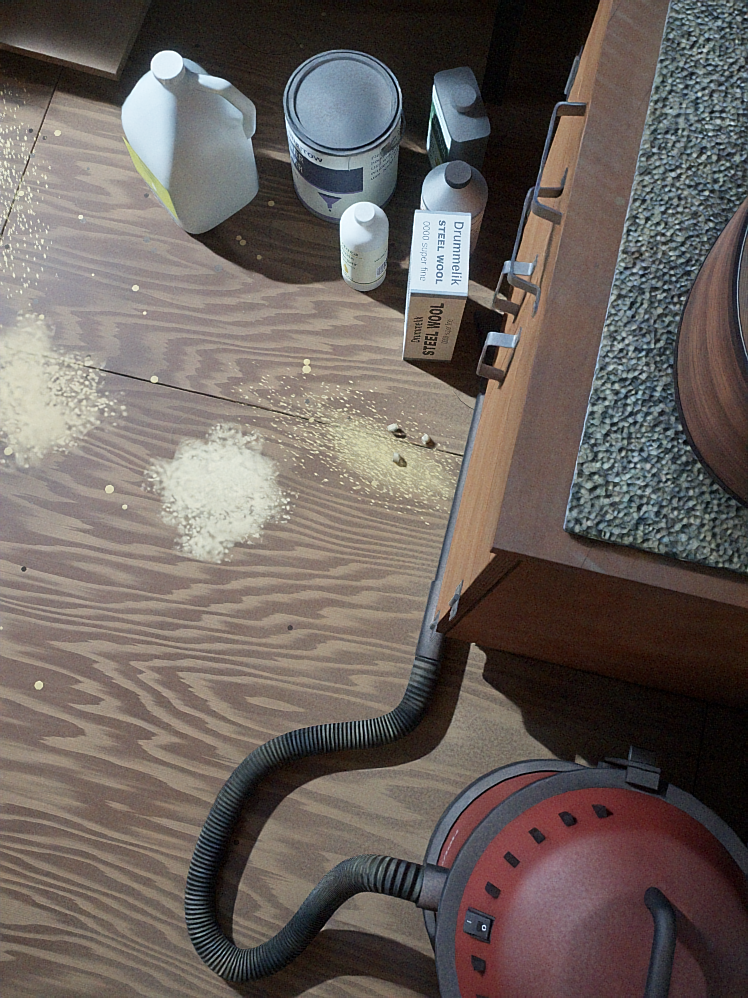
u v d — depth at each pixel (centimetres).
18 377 144.4
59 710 133.5
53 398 143.7
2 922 127.2
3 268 148.4
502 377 106.1
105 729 132.9
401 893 101.8
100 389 144.1
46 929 127.1
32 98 155.2
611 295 61.2
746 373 49.7
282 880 128.7
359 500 140.7
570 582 69.4
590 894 84.7
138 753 132.3
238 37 158.1
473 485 112.5
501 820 95.1
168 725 133.2
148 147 132.3
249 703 133.9
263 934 127.2
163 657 135.2
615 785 96.0
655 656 97.3
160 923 127.4
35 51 147.9
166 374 144.8
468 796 123.0
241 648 135.6
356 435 142.8
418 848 129.8
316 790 131.4
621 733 133.5
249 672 134.9
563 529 58.0
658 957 78.3
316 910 118.4
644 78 65.5
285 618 136.7
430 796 131.4
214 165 135.5
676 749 133.1
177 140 129.4
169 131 128.5
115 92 155.6
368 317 147.2
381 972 126.3
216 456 141.9
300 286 148.2
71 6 149.8
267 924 127.5
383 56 157.6
